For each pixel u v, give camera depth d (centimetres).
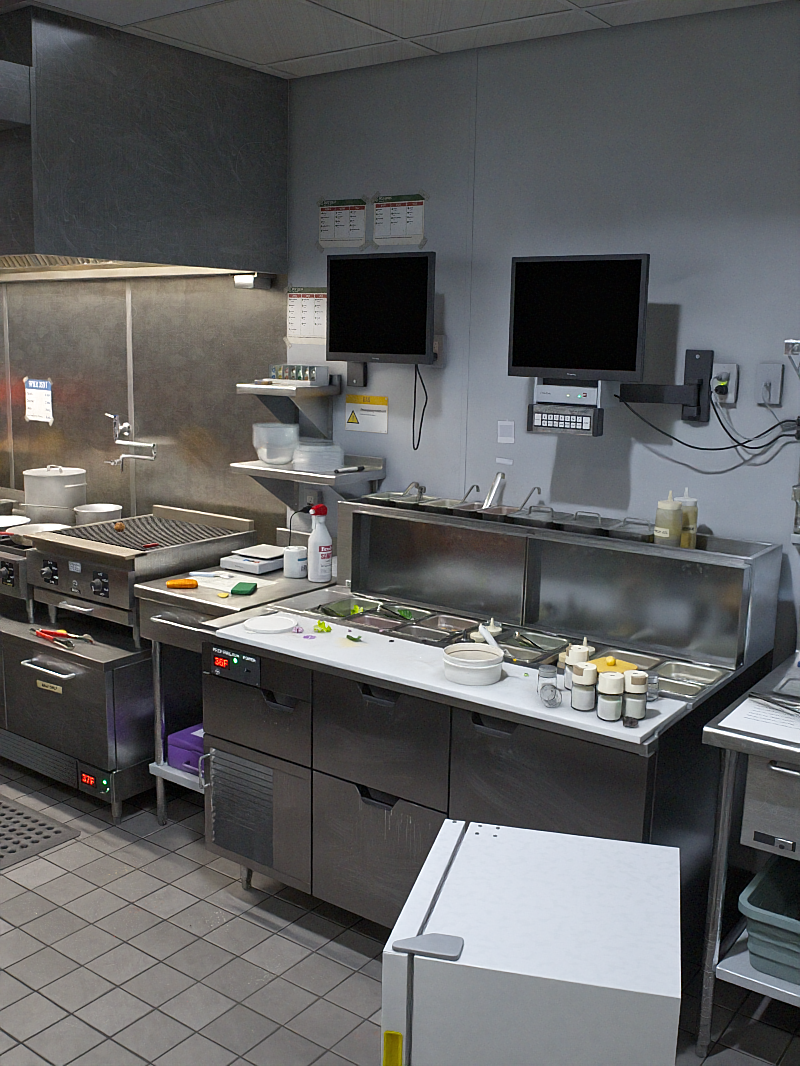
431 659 290.7
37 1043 264.4
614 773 244.8
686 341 319.6
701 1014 261.9
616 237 328.3
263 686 309.8
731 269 308.5
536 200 342.8
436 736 274.3
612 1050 155.2
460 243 361.9
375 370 390.8
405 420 385.8
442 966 159.7
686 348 319.9
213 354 439.4
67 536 403.3
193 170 364.7
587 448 344.2
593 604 312.0
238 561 390.6
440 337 368.6
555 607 319.8
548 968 158.0
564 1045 157.0
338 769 296.5
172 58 350.8
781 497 309.0
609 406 313.0
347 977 296.8
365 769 290.5
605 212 329.3
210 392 443.4
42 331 506.0
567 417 311.2
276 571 393.9
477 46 346.4
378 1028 274.4
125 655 375.3
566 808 253.8
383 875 291.9
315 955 307.1
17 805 396.5
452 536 339.0
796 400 302.6
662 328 323.6
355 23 322.4
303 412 394.8
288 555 381.9
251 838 322.7
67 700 384.0
